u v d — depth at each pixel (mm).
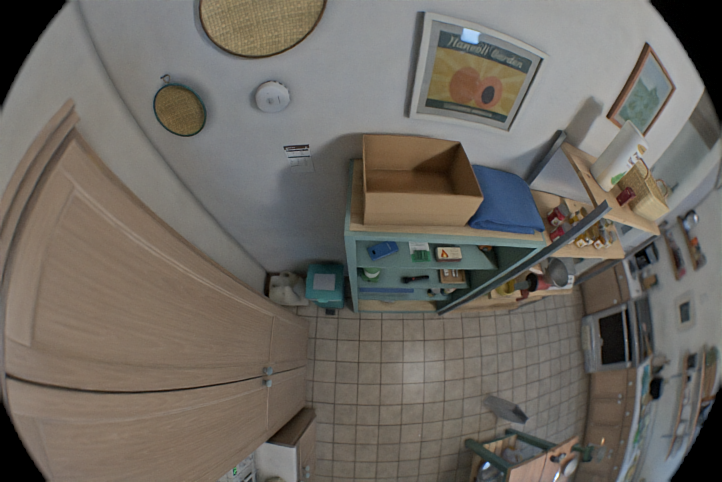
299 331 1593
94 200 183
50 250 97
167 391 332
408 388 1755
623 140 285
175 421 325
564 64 302
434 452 1461
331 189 1010
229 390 602
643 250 1083
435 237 683
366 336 1965
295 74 502
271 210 1170
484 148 714
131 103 417
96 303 194
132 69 297
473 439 1481
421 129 682
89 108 241
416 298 1652
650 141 292
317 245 1561
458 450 1446
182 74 409
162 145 659
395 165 777
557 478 556
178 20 232
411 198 567
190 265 480
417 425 1598
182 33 278
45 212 80
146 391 272
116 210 238
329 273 1707
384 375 1813
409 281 1324
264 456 809
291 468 788
